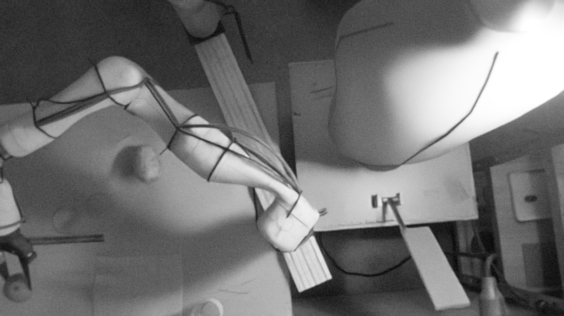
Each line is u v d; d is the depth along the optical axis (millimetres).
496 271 1437
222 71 1272
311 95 1527
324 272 1179
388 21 641
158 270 1222
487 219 1878
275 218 872
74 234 1243
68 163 1275
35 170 1276
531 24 548
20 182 1272
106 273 1225
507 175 1496
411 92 680
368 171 1483
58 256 1238
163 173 1262
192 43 1276
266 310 1199
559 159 1131
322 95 1526
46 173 1273
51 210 1257
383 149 1021
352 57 666
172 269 1221
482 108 714
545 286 1446
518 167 1508
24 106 1305
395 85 673
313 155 1497
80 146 1281
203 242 1230
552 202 1146
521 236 1475
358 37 660
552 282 1447
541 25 614
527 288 1450
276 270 1213
